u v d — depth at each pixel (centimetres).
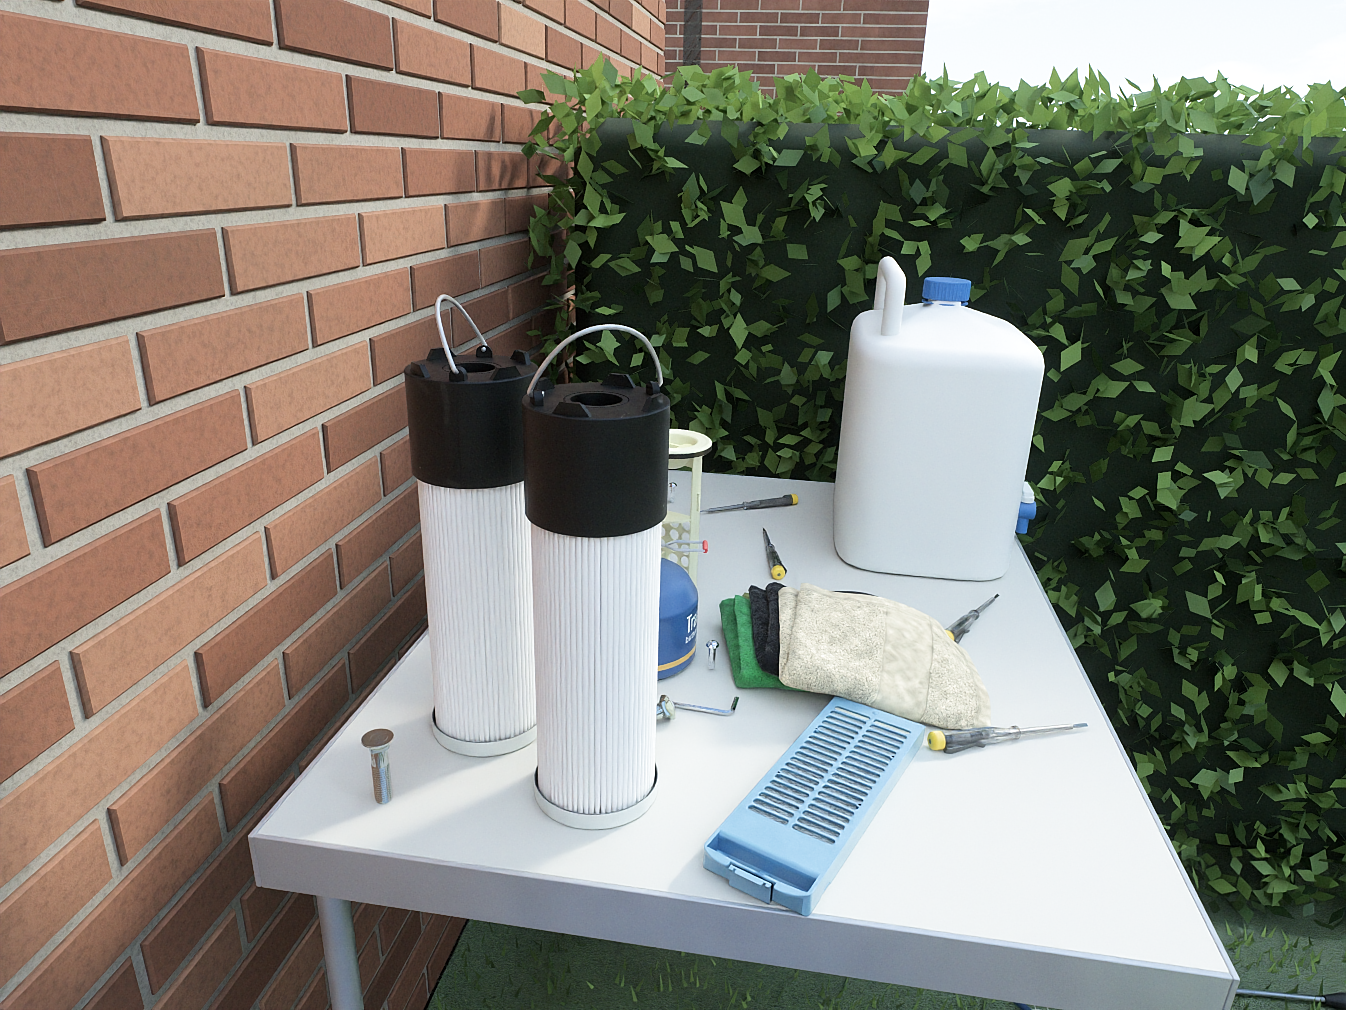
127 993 66.5
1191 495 133.0
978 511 94.8
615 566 53.7
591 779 58.9
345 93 86.3
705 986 131.1
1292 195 117.5
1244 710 139.8
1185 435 130.1
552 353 50.6
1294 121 110.2
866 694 71.9
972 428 91.8
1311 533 132.2
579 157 133.5
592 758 58.3
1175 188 119.3
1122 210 121.2
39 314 53.9
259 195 73.8
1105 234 122.6
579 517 52.0
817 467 134.4
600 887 55.5
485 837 59.3
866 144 118.1
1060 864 58.6
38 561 55.9
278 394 78.9
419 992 123.7
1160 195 116.8
